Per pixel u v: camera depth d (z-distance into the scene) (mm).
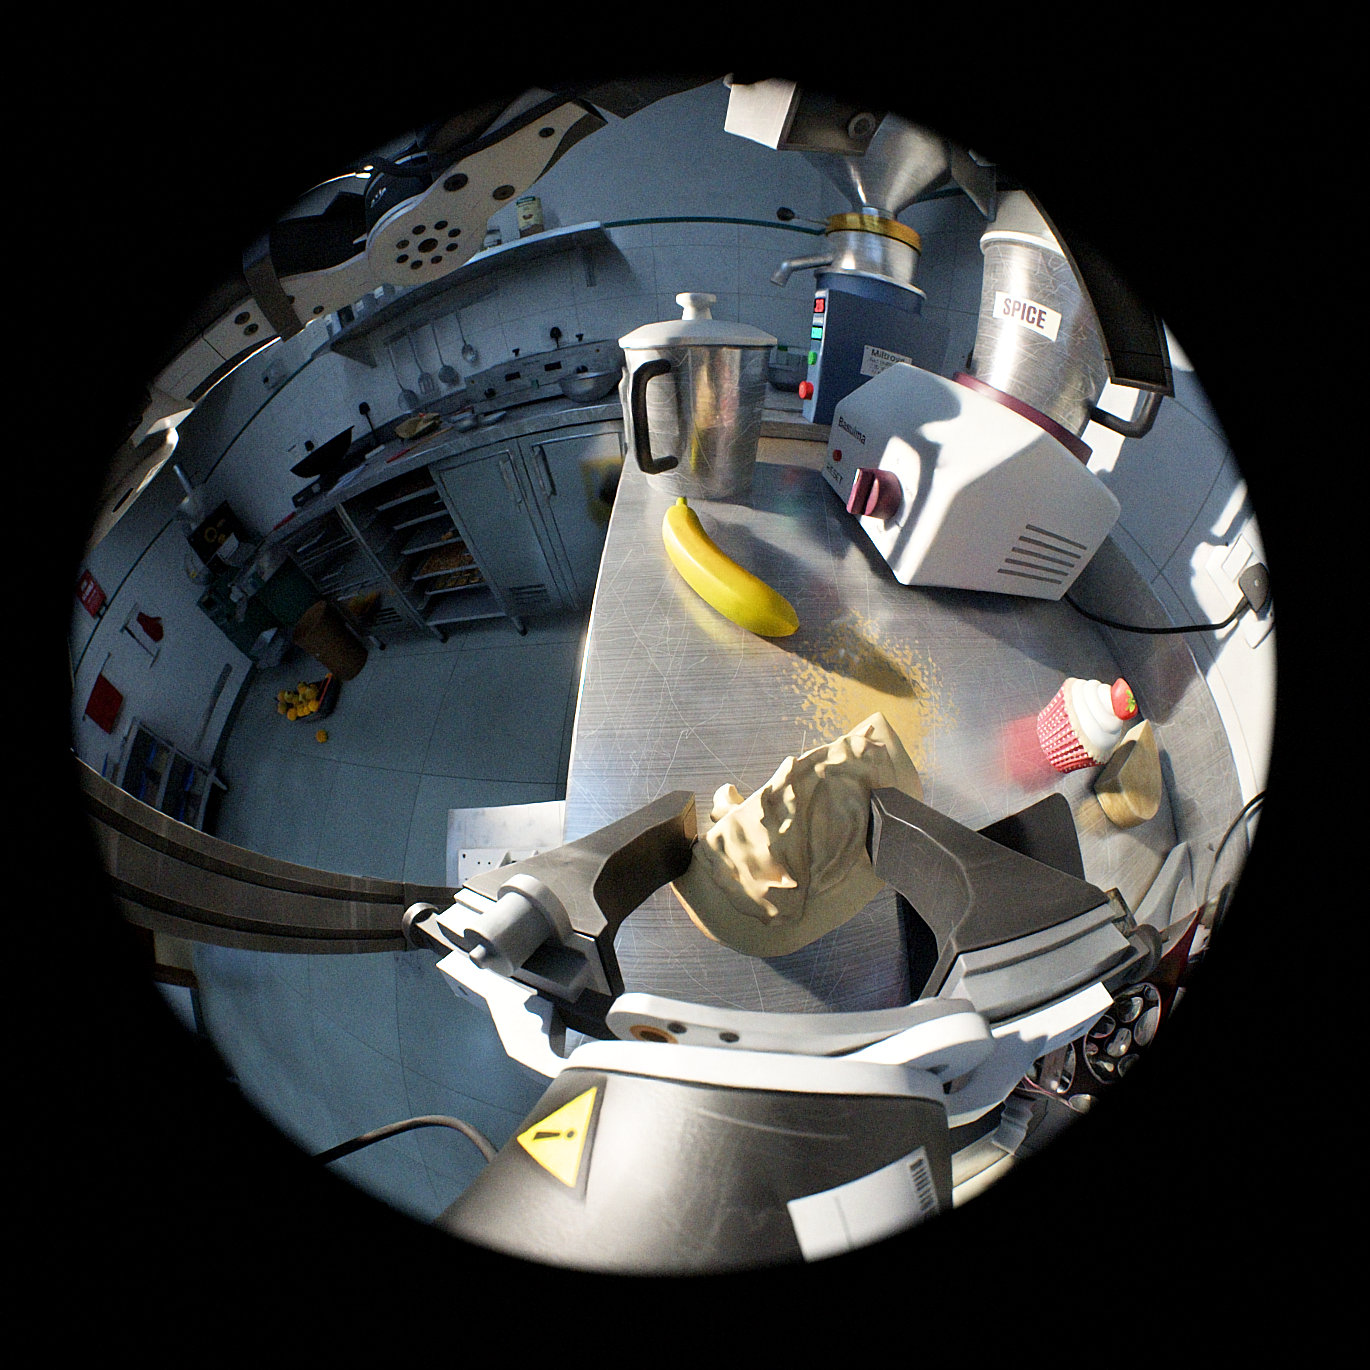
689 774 166
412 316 591
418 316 601
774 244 519
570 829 153
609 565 262
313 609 1140
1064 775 133
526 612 1243
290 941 73
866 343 284
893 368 205
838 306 247
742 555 261
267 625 1253
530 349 859
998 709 170
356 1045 382
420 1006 570
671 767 169
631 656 209
